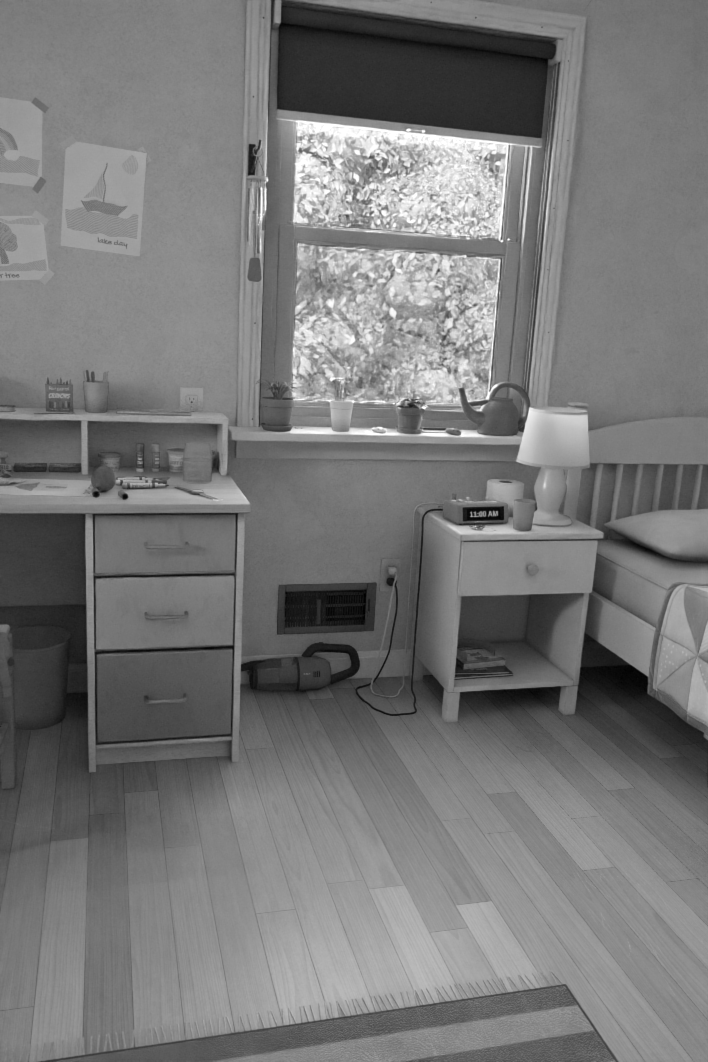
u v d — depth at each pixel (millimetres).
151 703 2364
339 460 2935
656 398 3167
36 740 2563
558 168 2877
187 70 2560
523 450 2796
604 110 2883
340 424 2818
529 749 2670
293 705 2881
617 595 2851
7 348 2612
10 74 2455
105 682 2358
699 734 2831
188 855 2066
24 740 2560
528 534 2702
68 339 2647
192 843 2113
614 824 2292
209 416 2669
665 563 2853
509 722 2843
